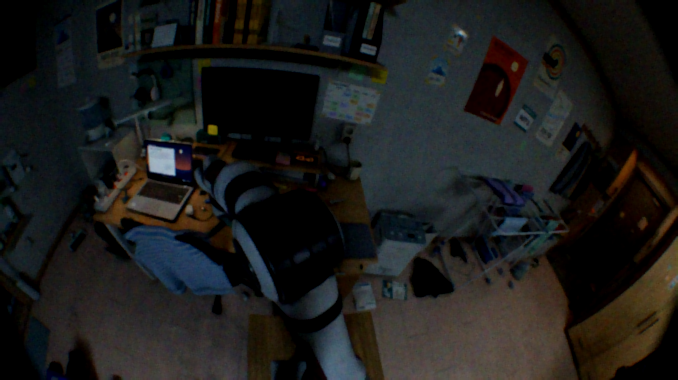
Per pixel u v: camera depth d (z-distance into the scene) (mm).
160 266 596
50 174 672
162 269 609
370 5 581
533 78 892
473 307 1446
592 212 1681
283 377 308
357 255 828
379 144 1214
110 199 632
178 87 836
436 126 1147
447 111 1081
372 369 482
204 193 868
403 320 1311
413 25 769
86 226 1029
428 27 771
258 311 1166
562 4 453
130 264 1043
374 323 1267
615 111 905
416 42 826
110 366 465
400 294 1472
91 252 917
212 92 786
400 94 1013
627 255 1084
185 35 680
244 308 1153
